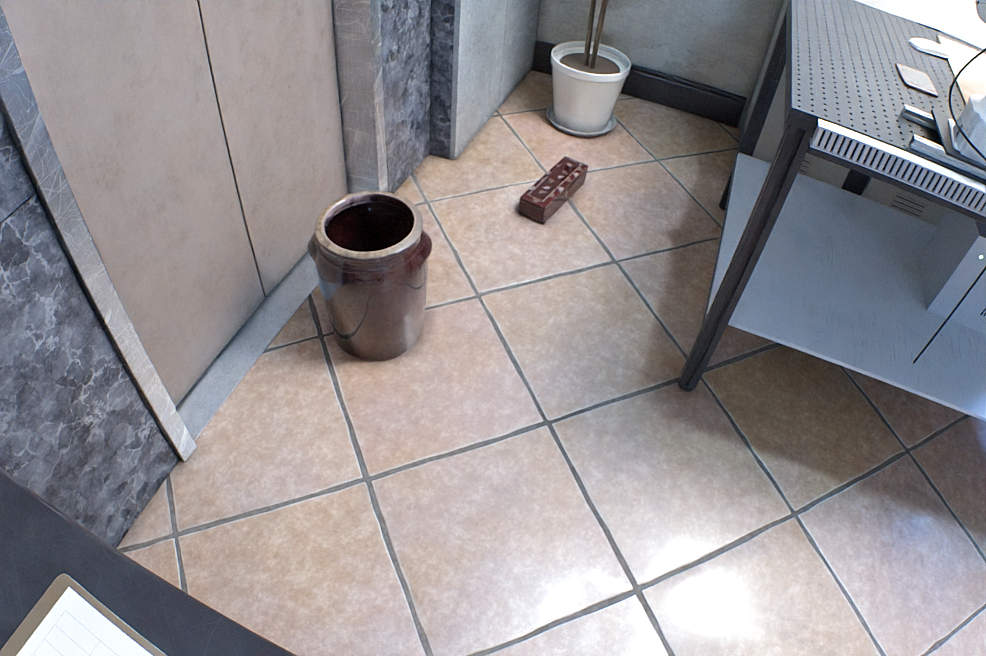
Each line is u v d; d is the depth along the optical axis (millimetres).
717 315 1409
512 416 1550
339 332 1582
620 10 2375
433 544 1332
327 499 1382
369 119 1743
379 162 1857
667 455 1501
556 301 1802
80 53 882
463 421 1533
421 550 1321
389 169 1973
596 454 1494
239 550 1289
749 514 1408
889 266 1653
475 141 2303
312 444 1467
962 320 1514
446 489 1416
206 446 1442
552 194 1996
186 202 1291
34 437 953
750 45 2261
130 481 1251
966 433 1580
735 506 1420
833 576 1312
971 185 913
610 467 1474
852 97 1060
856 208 1821
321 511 1362
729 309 1383
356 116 1752
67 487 1064
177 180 1238
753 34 2224
